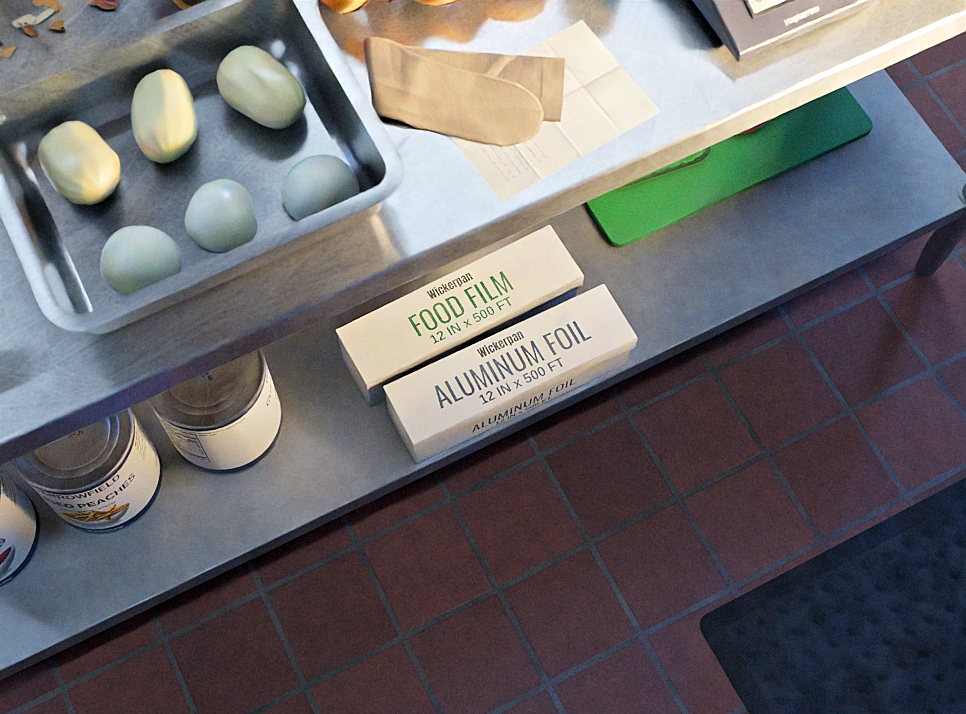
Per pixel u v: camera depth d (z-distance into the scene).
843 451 2.048
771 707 1.877
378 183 1.156
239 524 1.752
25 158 1.189
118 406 1.121
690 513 2.007
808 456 2.045
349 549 1.985
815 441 2.055
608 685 1.902
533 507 2.012
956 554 1.969
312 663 1.916
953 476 2.031
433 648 1.924
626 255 1.918
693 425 2.066
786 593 1.945
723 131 1.226
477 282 1.797
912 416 2.072
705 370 2.105
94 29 1.251
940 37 1.279
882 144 1.995
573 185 1.180
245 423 1.660
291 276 1.142
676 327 1.870
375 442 1.800
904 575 1.958
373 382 1.738
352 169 1.184
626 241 1.913
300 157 1.191
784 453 2.047
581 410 2.077
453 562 1.977
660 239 1.929
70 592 1.715
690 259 1.915
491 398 1.726
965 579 1.953
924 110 2.308
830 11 1.232
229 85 1.173
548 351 1.754
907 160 1.983
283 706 1.891
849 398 2.085
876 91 2.035
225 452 1.705
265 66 1.172
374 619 1.942
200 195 1.136
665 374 2.102
